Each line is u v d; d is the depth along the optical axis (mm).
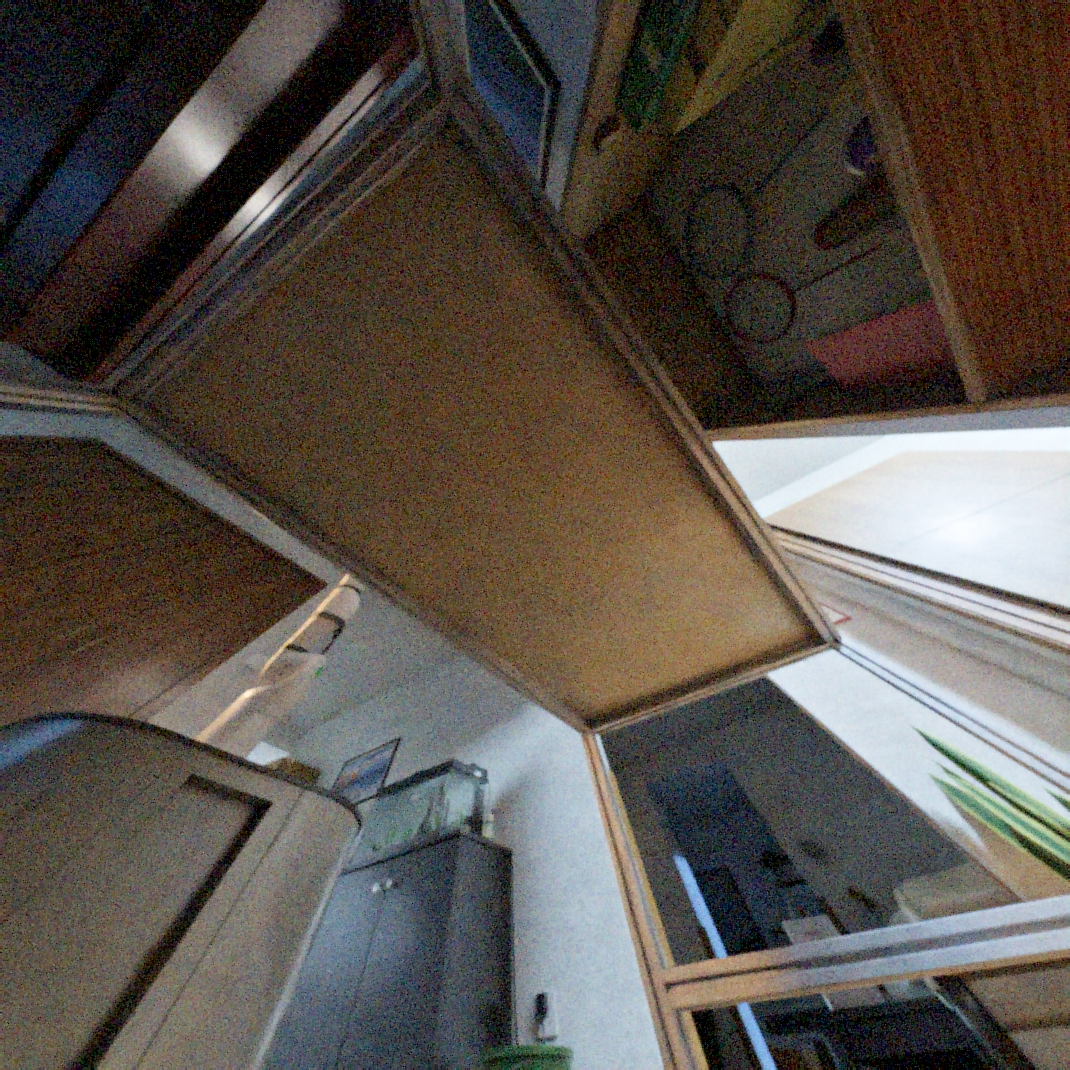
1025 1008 1018
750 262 723
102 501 1638
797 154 530
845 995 1627
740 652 858
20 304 443
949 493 1473
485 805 1697
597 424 591
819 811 2905
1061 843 679
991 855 804
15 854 237
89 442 1816
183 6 333
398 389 560
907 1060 1835
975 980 1092
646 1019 876
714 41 356
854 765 3031
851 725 1161
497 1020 975
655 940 548
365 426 586
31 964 221
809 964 448
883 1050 1456
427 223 463
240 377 548
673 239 825
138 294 506
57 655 1138
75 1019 218
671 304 894
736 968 472
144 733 329
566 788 1537
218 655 1492
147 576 1532
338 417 579
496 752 1961
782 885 3917
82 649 1194
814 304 690
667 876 3088
